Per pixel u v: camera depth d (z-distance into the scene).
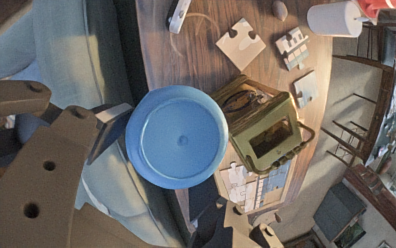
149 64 0.246
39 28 0.152
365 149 0.905
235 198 0.430
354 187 1.972
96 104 0.252
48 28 0.156
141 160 0.064
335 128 1.623
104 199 0.343
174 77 0.264
